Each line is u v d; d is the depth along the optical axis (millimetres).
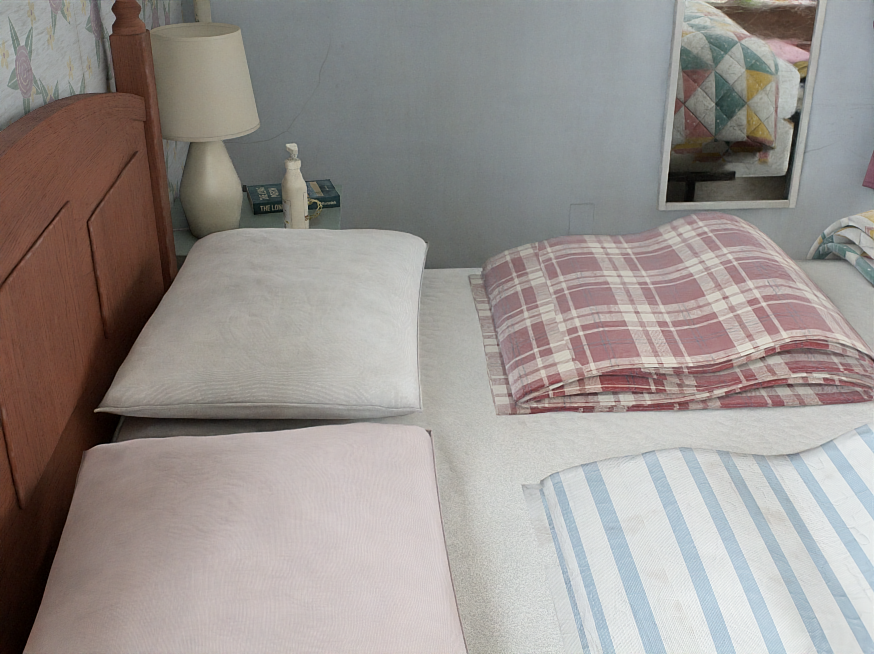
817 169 3132
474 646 1145
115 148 1772
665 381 1614
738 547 1183
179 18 2768
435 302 1970
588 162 3075
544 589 1230
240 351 1529
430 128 3000
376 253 1843
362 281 1707
